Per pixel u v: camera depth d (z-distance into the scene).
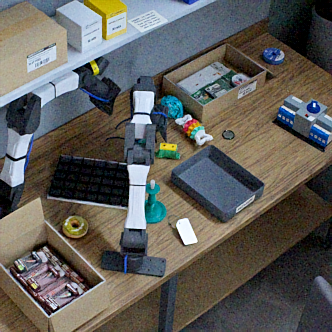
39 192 2.713
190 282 3.247
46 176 2.765
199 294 3.207
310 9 3.580
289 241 3.415
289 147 2.917
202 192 2.742
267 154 2.887
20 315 2.368
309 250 3.662
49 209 2.663
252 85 3.079
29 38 2.191
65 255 2.479
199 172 2.806
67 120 2.837
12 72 2.171
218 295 3.207
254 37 3.353
